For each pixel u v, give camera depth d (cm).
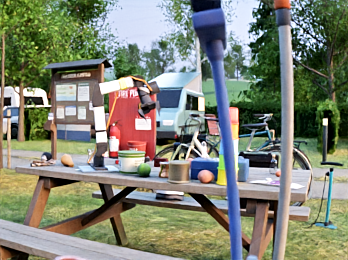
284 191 70.3
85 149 1128.5
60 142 1428.8
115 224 288.9
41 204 219.3
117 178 190.0
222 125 71.3
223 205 247.3
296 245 268.1
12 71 1439.1
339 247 247.4
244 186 158.3
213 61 71.8
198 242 298.4
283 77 70.7
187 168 172.2
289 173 70.1
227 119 70.8
